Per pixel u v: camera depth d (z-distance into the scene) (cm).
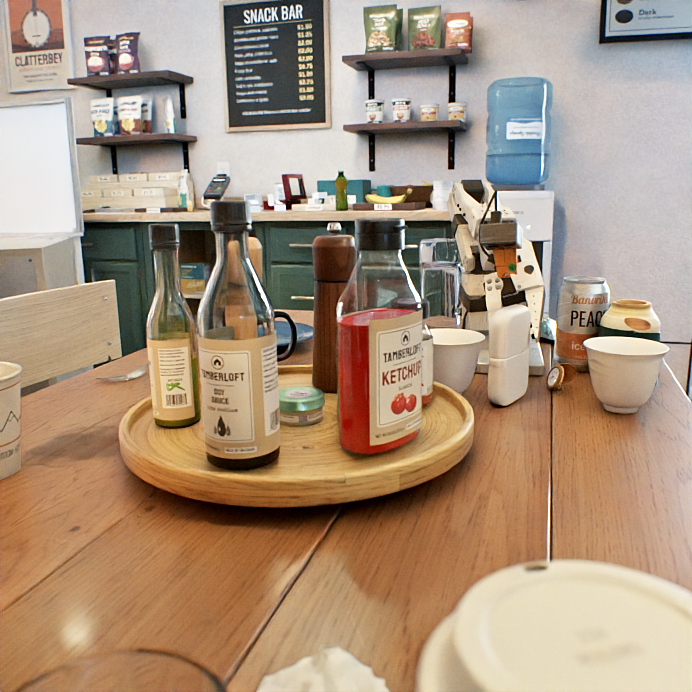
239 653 35.4
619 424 68.9
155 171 354.6
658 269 295.3
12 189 292.3
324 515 50.6
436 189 260.3
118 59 325.2
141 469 53.1
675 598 18.6
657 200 289.3
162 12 334.2
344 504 52.7
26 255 166.4
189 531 48.4
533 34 288.7
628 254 297.5
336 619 38.2
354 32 310.0
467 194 92.4
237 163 340.5
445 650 18.1
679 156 283.0
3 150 289.2
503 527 48.3
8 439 57.4
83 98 357.3
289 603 39.8
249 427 51.2
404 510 51.2
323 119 321.5
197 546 46.4
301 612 38.9
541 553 44.7
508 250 78.2
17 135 285.4
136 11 338.0
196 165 347.2
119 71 325.7
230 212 48.9
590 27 281.8
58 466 60.2
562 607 18.8
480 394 79.9
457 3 294.6
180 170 350.4
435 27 288.4
